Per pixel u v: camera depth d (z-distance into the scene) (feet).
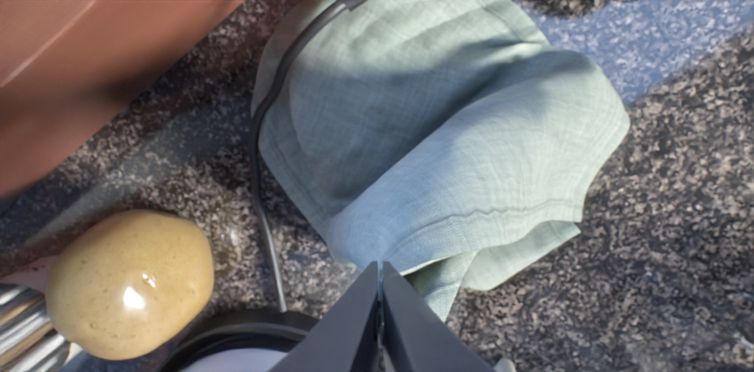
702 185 1.028
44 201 1.164
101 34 0.725
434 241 0.453
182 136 1.099
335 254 0.818
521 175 0.669
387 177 0.615
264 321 1.117
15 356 1.093
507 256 1.056
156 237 0.969
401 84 0.914
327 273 1.147
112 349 0.926
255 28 1.030
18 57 0.664
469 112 0.727
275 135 1.055
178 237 1.005
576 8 0.969
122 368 1.253
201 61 1.056
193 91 1.073
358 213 0.587
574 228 1.032
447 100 0.937
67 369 1.266
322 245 1.131
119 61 0.852
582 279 1.096
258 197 1.098
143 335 0.938
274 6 1.017
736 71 0.974
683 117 1.000
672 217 1.048
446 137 0.641
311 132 0.947
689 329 1.101
